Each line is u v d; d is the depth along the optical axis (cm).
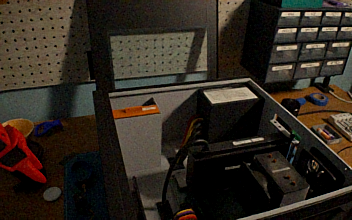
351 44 92.2
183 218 50.6
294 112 70.9
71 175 66.8
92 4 75.4
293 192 46.5
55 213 59.8
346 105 104.9
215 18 86.7
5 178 67.0
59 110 91.5
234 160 58.1
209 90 72.4
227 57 98.4
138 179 66.1
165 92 70.7
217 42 88.8
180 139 79.4
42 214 59.3
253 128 74.1
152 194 62.5
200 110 73.2
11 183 65.9
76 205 58.2
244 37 96.0
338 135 85.9
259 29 87.5
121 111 61.8
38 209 60.3
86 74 85.7
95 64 79.4
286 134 62.6
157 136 65.0
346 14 85.2
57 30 77.0
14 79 79.8
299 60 88.6
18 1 72.3
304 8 80.6
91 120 89.6
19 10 73.5
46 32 76.3
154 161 68.5
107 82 81.6
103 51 79.2
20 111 87.6
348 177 48.1
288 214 39.0
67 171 70.3
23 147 44.0
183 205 58.9
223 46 95.3
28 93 85.6
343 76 124.0
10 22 72.1
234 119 70.5
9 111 86.4
